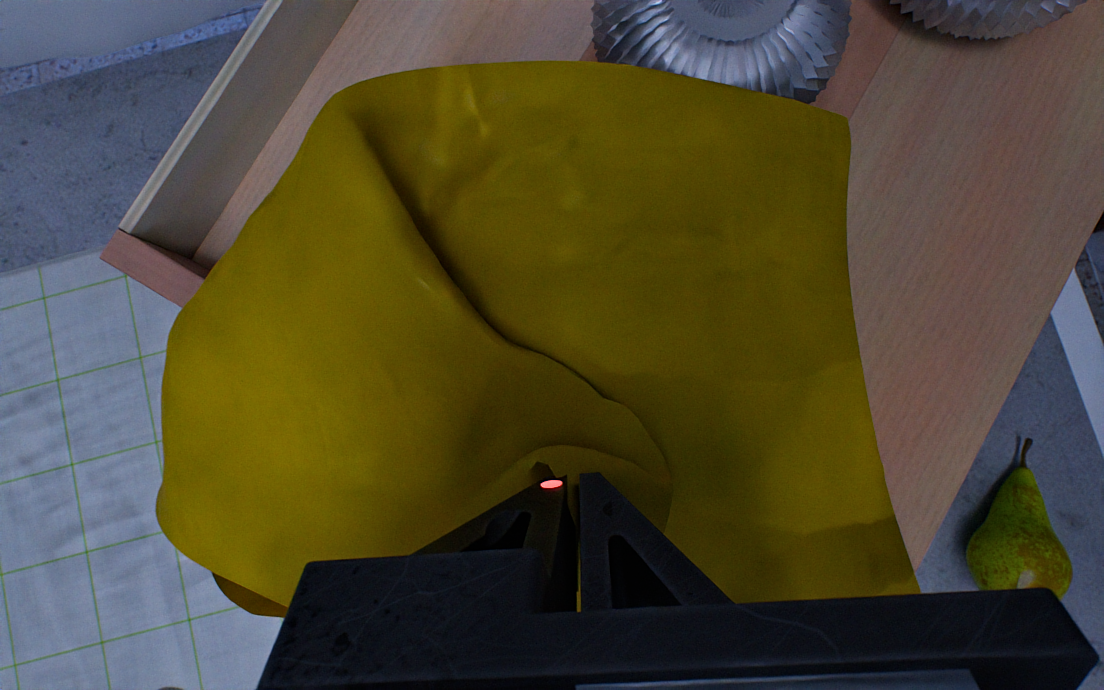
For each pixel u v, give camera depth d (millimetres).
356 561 79
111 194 496
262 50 212
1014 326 217
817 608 66
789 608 67
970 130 226
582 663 65
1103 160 223
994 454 443
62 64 1416
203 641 454
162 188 204
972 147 225
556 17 238
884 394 217
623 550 111
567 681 65
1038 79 227
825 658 62
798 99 204
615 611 69
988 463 443
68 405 478
